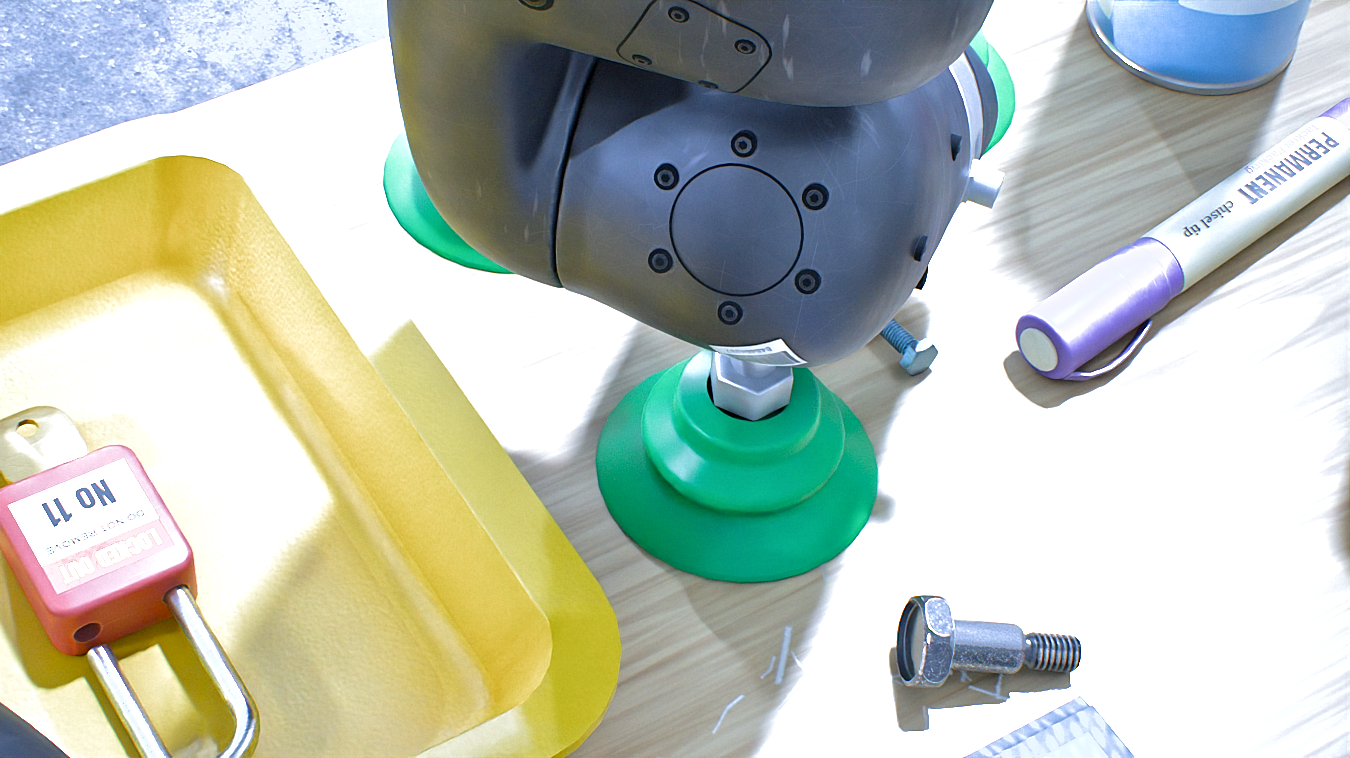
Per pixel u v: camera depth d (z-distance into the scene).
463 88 0.539
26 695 0.616
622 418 0.683
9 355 0.681
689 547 0.657
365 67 0.767
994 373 0.707
